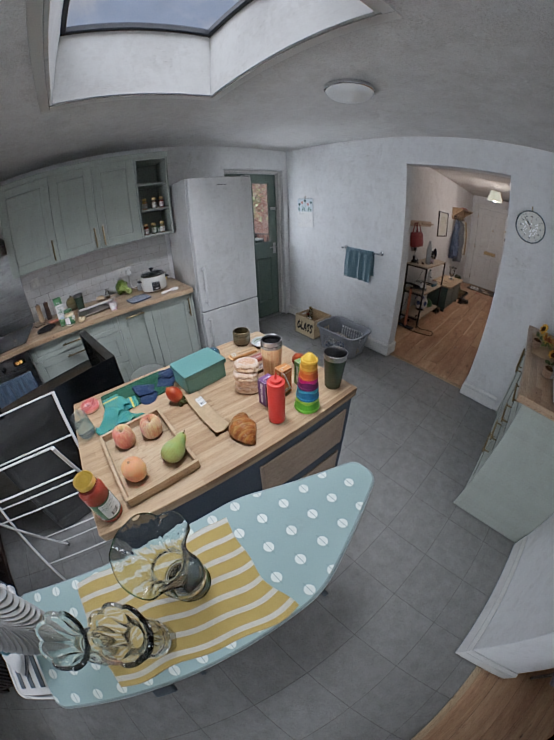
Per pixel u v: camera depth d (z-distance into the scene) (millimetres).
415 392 2293
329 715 372
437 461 1612
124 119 1113
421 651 582
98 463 708
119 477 658
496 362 1838
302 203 2988
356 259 2638
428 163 1673
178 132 1646
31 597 300
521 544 821
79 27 371
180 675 245
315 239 3079
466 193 4159
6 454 844
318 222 2935
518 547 830
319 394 988
